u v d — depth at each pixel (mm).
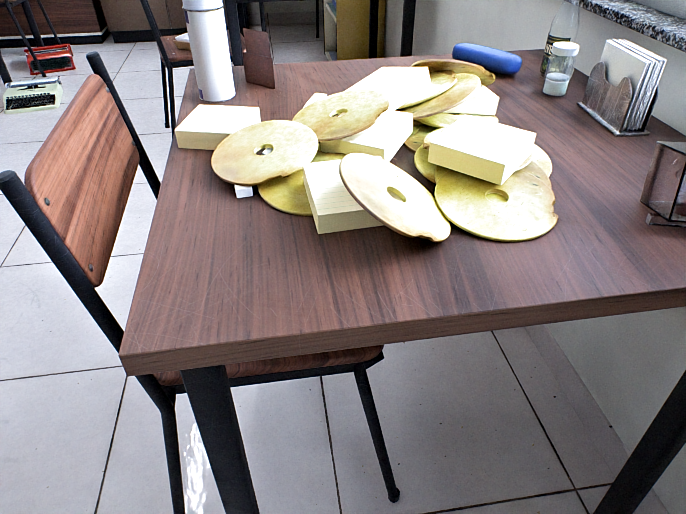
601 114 829
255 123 741
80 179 670
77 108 717
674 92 865
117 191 787
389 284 515
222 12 841
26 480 1132
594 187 665
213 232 589
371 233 586
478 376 1353
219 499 1096
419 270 532
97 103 796
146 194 2109
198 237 581
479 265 538
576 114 856
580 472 1139
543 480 1125
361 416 1258
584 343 1207
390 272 530
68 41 3842
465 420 1247
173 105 2170
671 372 937
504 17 1440
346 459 1167
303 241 574
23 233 1892
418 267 536
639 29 884
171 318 478
